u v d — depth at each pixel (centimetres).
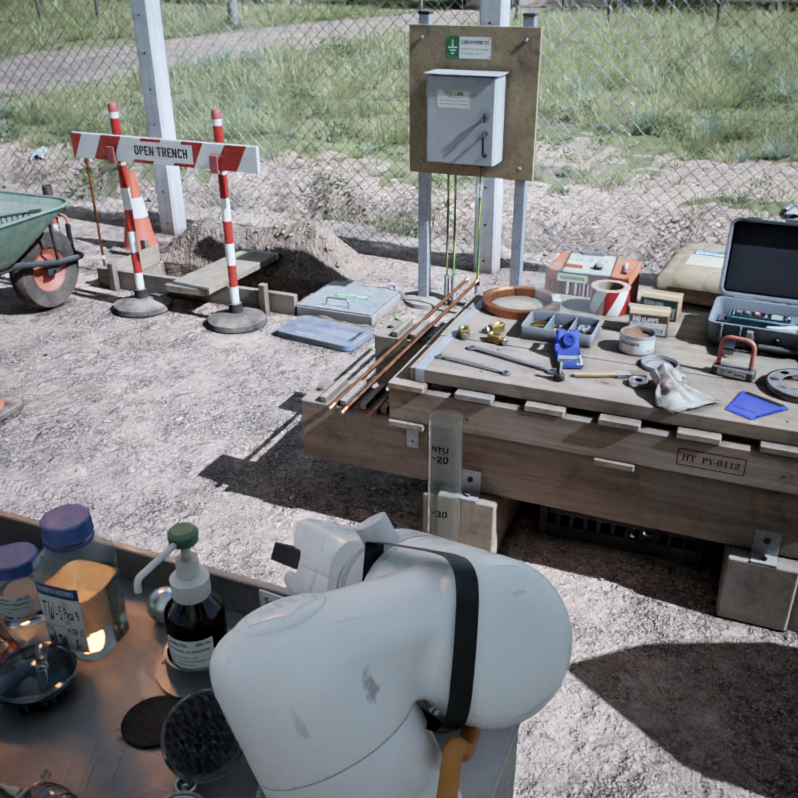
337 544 49.3
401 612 35.4
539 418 212.4
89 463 285.8
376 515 47.2
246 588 101.1
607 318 253.4
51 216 370.7
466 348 233.5
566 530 246.7
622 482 216.7
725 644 209.4
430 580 37.1
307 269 453.5
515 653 36.3
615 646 208.8
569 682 198.3
